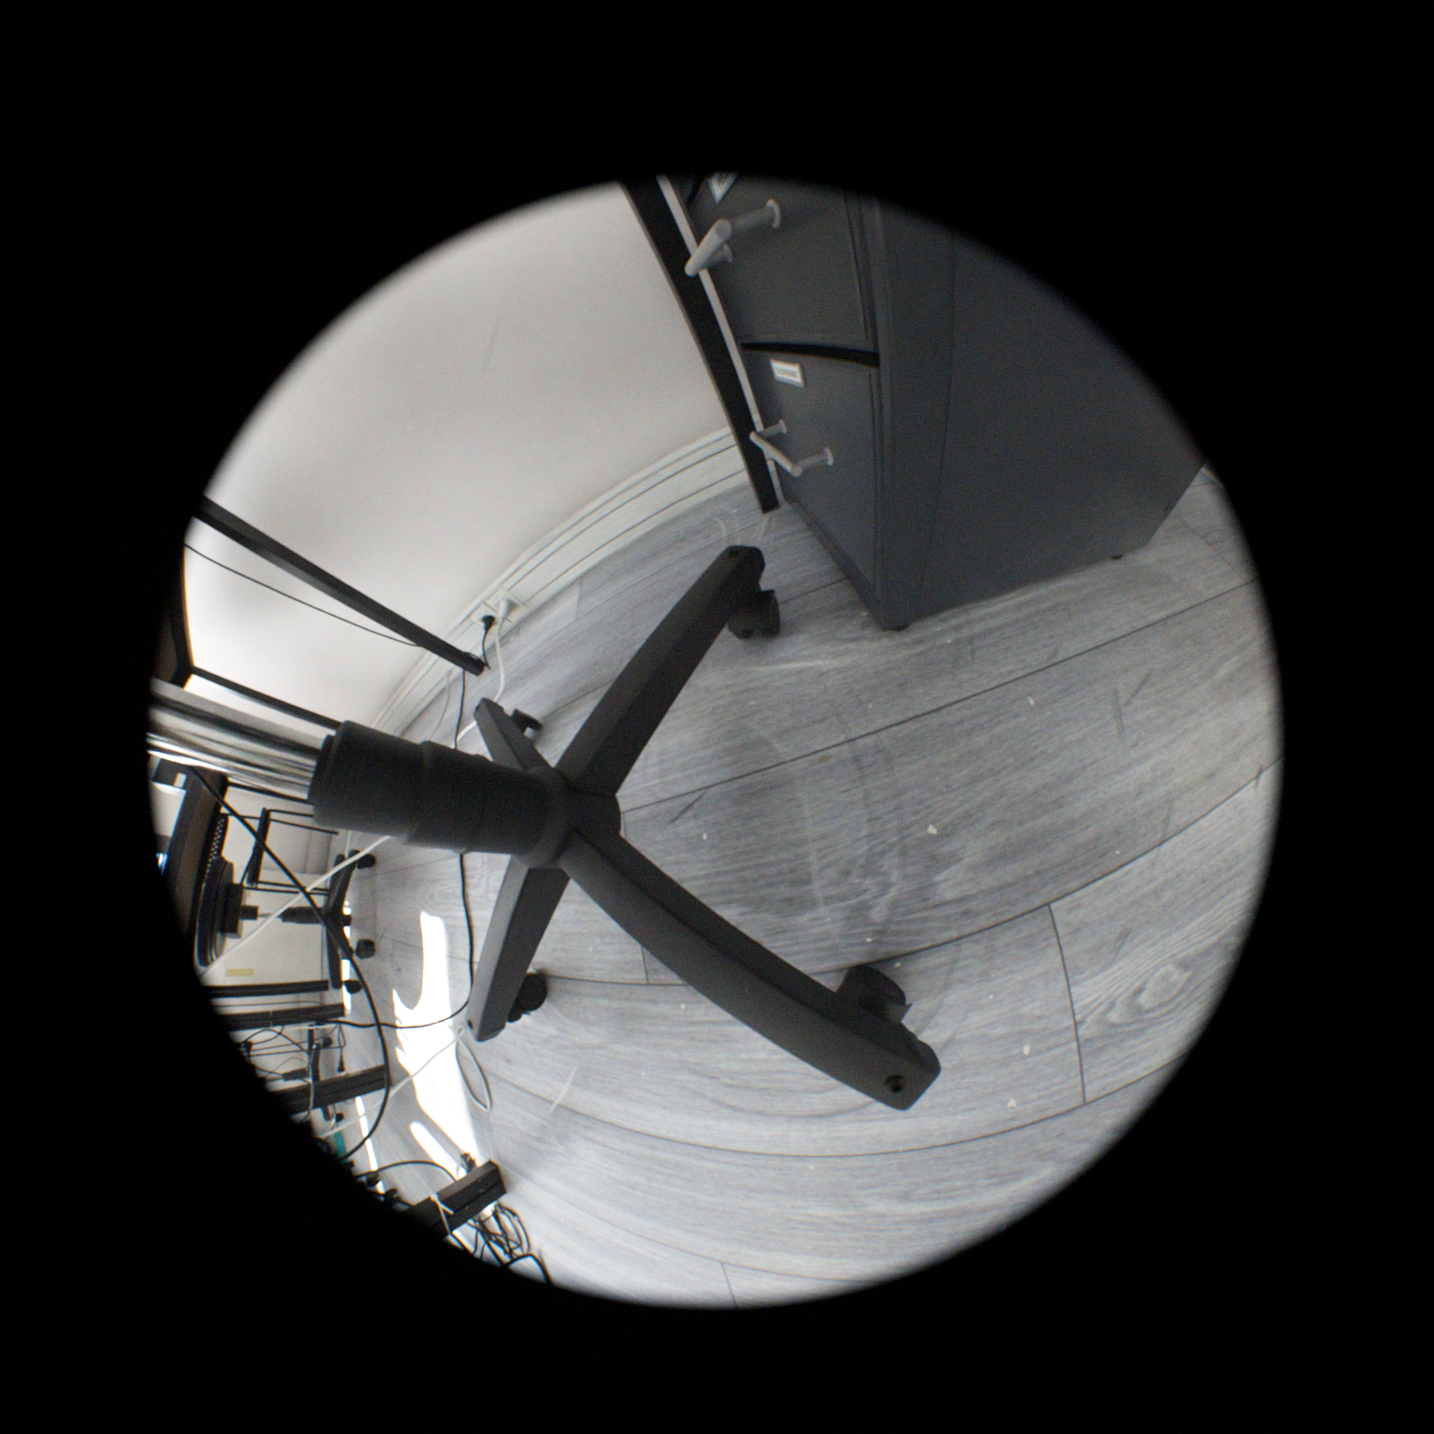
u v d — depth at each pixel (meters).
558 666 0.490
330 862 1.172
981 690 0.228
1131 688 0.160
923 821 0.220
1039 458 0.105
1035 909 0.158
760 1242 0.108
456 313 0.147
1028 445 0.099
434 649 0.529
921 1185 0.099
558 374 0.268
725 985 0.139
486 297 0.145
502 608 0.562
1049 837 0.170
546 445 0.360
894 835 0.226
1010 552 0.179
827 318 0.084
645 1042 0.237
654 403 0.343
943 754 0.229
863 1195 0.111
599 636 0.468
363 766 0.092
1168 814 0.120
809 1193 0.125
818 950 0.218
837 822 0.248
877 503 0.163
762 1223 0.119
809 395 0.154
